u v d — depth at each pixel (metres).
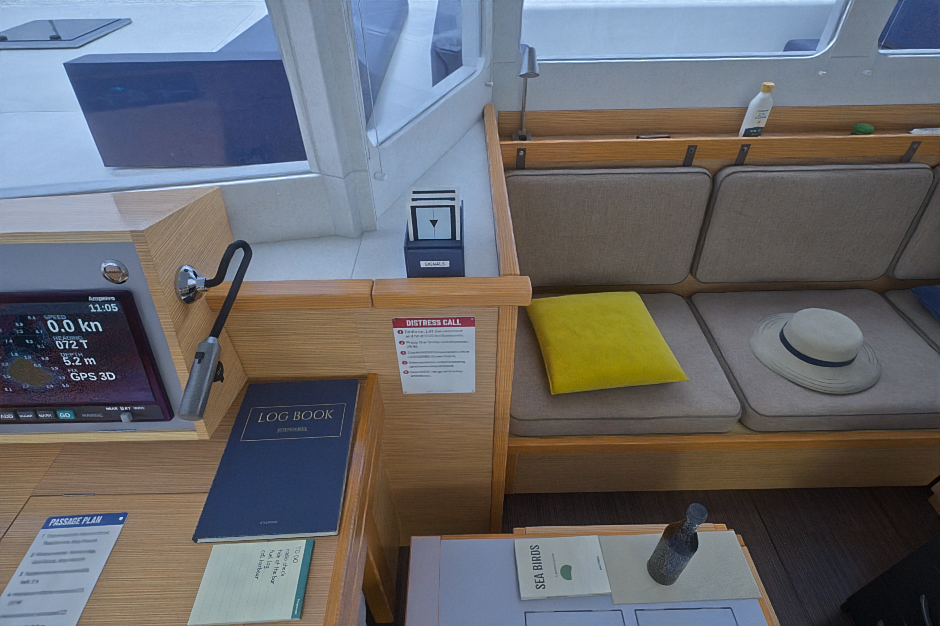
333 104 0.822
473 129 1.406
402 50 2.101
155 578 0.706
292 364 0.950
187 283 0.737
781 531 1.523
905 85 1.503
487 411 1.058
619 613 1.013
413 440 1.126
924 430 1.386
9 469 0.840
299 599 0.675
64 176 1.266
